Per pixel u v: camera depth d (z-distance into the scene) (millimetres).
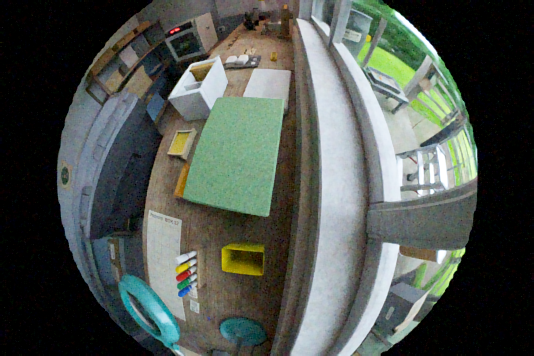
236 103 290
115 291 535
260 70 506
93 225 241
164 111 1685
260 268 300
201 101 390
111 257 740
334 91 258
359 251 173
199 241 375
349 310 141
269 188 236
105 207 324
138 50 668
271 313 302
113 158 330
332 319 140
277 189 408
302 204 262
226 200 233
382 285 119
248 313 304
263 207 228
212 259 359
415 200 93
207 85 376
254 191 236
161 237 375
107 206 336
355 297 147
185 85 394
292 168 422
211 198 235
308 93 312
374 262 140
